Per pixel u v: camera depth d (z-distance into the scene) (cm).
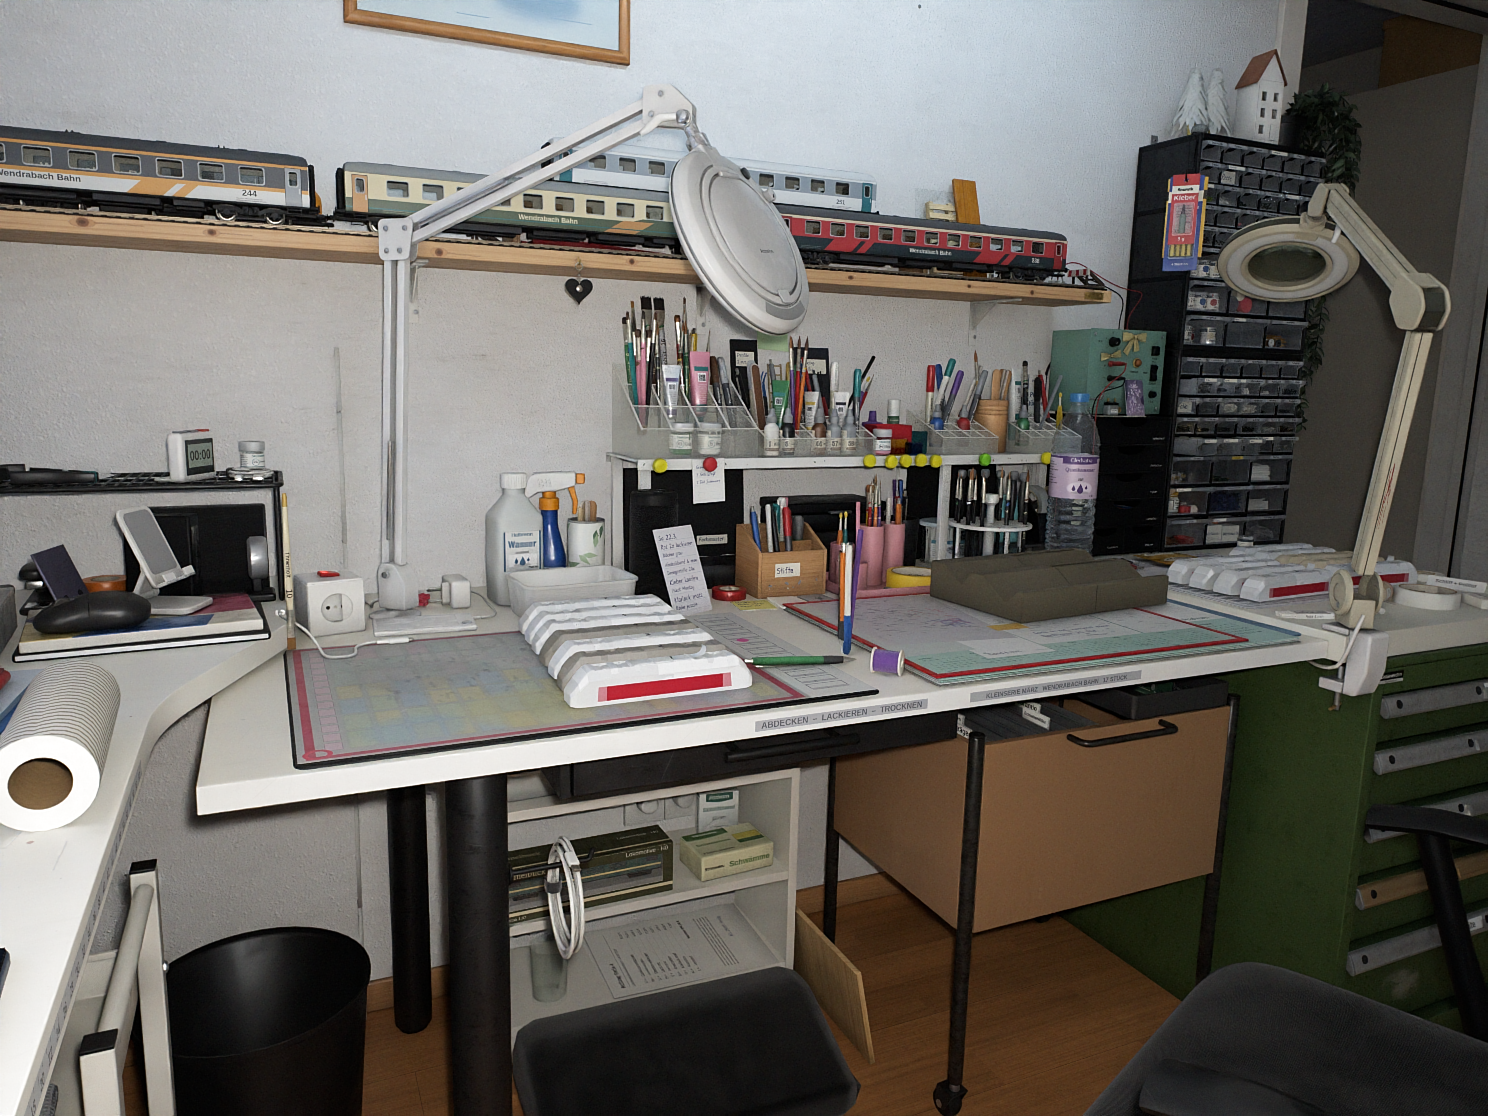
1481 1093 87.4
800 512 175.8
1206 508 214.6
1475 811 160.0
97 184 125.7
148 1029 91.4
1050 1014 176.3
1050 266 188.1
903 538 177.4
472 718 103.2
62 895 61.1
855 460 174.8
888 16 183.9
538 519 154.4
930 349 199.0
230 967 134.9
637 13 165.3
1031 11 196.2
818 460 171.8
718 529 184.2
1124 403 203.7
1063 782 148.4
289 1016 138.4
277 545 136.1
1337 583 144.8
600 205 158.0
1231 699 161.0
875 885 213.1
